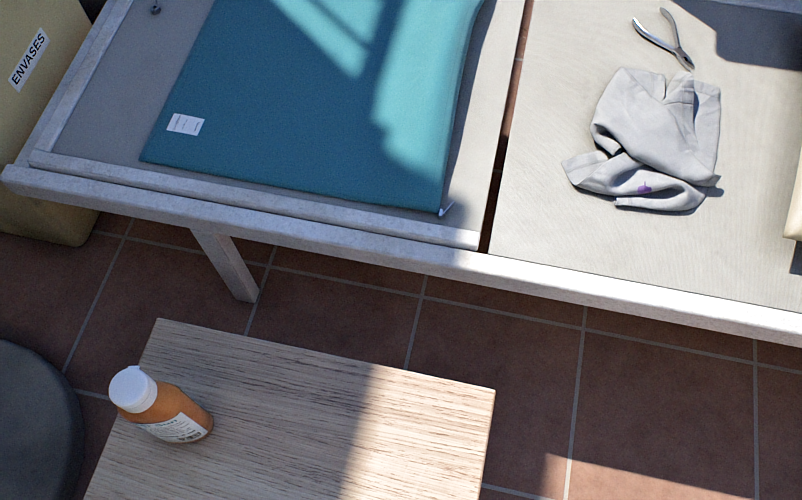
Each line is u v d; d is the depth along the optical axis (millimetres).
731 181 948
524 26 1516
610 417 1118
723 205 931
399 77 1021
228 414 712
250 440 700
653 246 905
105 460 694
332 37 1075
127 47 1082
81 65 1059
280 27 1088
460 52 1010
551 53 1063
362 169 956
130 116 1018
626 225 921
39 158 980
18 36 1010
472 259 899
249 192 945
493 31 1078
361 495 672
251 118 1006
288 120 1003
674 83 1014
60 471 1049
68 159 978
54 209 1173
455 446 692
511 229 922
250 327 1205
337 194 941
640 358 1162
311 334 1196
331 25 1087
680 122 974
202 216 939
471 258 899
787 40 1063
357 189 943
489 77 1035
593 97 1021
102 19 1131
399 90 1007
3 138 1019
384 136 974
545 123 1002
